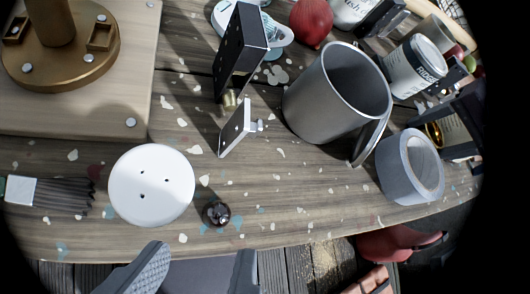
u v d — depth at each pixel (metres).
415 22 0.663
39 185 0.162
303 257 1.020
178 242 0.194
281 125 0.288
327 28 0.330
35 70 0.179
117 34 0.223
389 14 0.403
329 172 0.282
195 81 0.272
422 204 0.319
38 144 0.185
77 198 0.169
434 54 0.349
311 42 0.351
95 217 0.180
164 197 0.143
